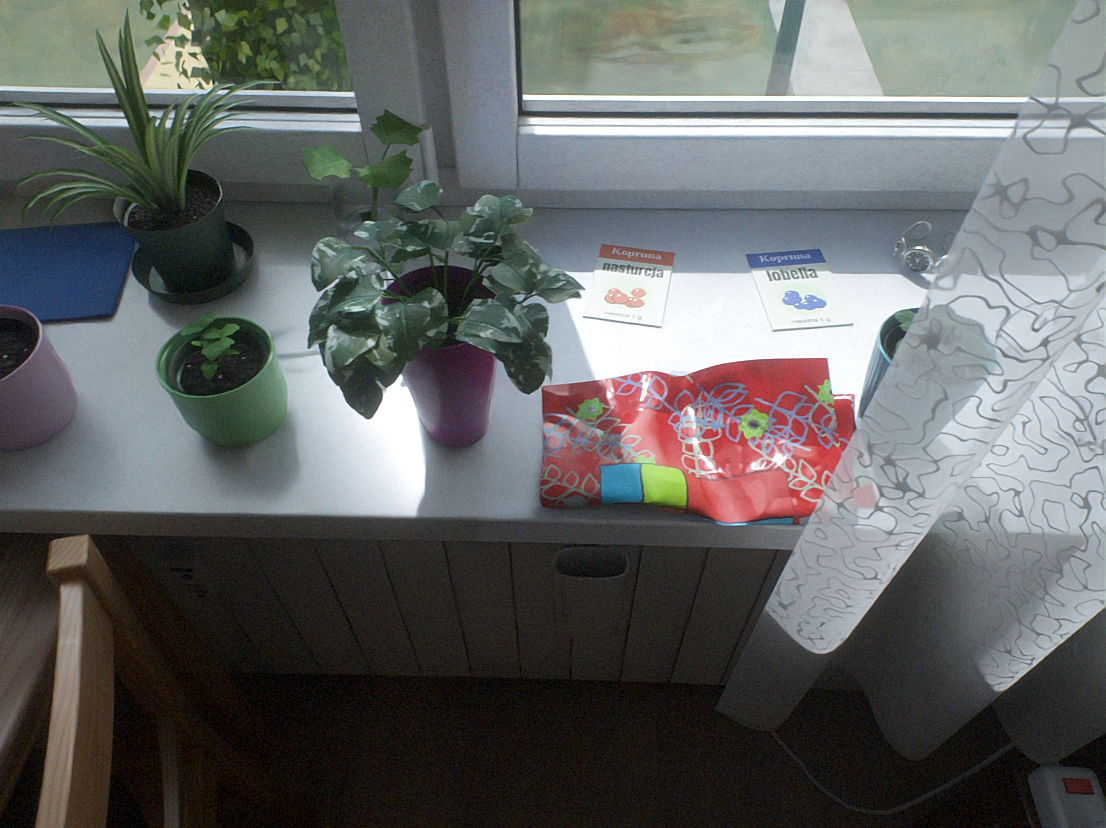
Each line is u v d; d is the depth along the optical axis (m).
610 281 0.842
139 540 0.989
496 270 0.576
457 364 0.604
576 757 1.354
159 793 0.894
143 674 0.771
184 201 0.791
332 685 1.433
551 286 0.581
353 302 0.557
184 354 0.699
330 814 1.305
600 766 1.345
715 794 1.318
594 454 0.682
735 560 0.985
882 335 0.666
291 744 1.372
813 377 0.701
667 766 1.345
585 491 0.652
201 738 0.929
